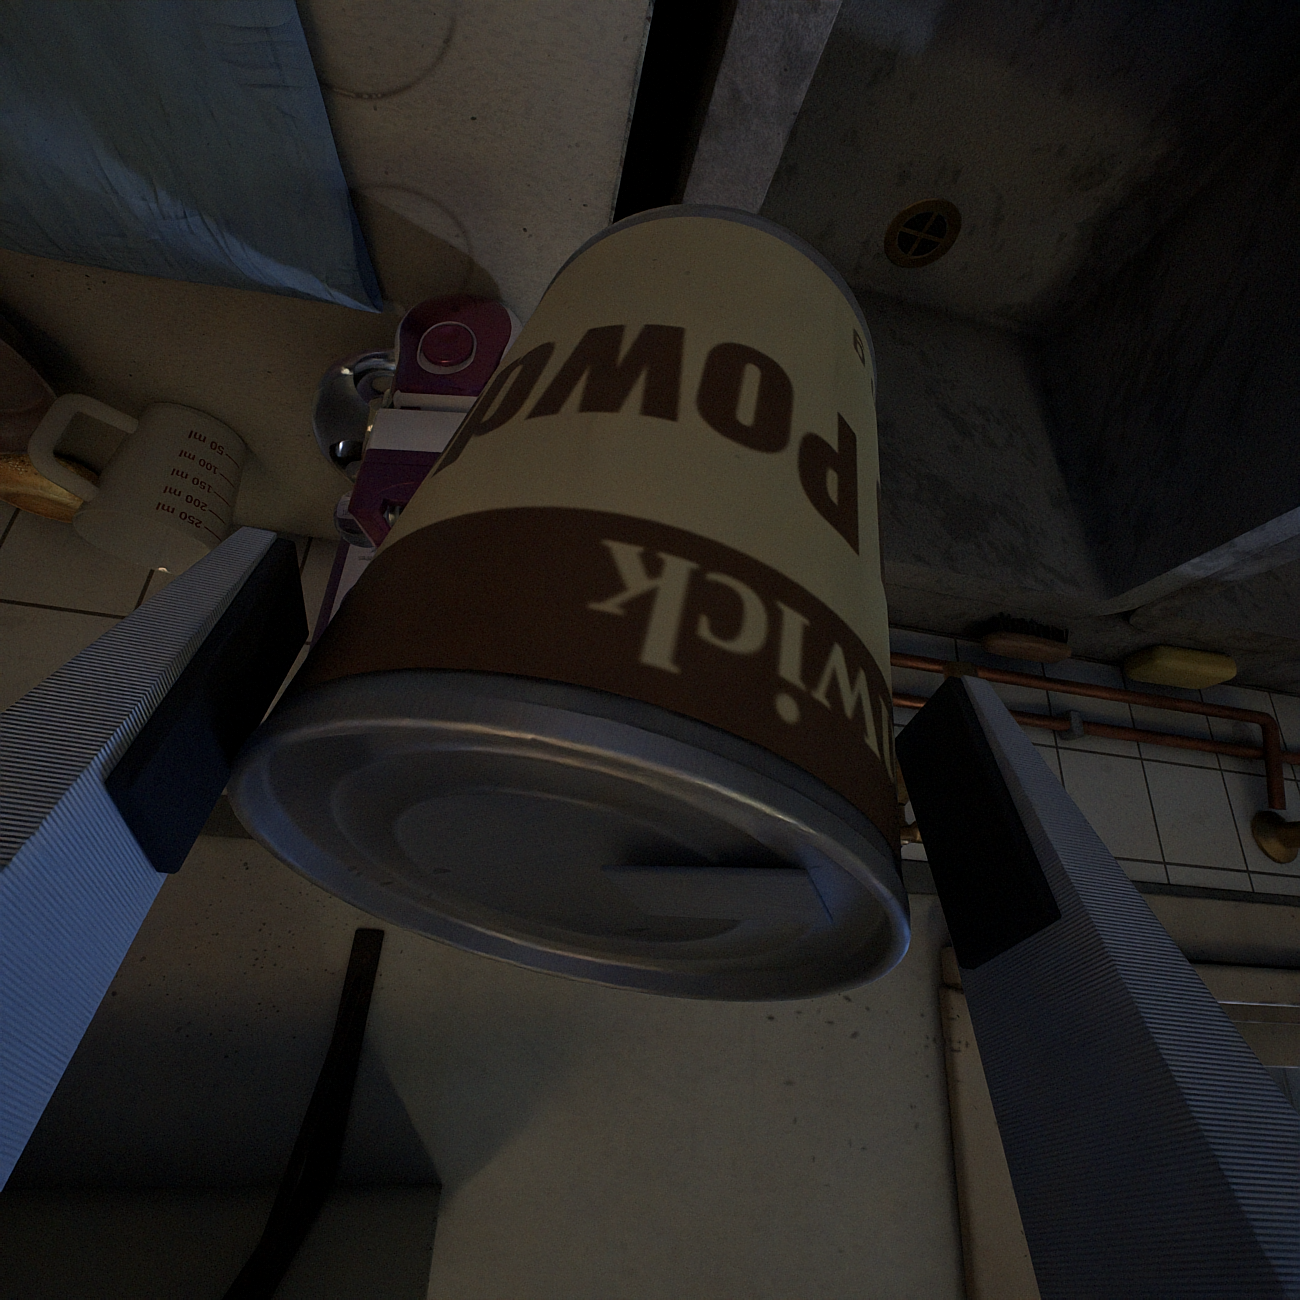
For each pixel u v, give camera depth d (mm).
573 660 56
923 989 575
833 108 543
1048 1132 62
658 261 110
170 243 303
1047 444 680
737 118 272
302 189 279
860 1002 558
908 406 650
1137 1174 53
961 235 634
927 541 602
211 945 465
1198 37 487
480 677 55
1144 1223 52
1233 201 550
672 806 64
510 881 91
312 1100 389
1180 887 663
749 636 63
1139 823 683
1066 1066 61
